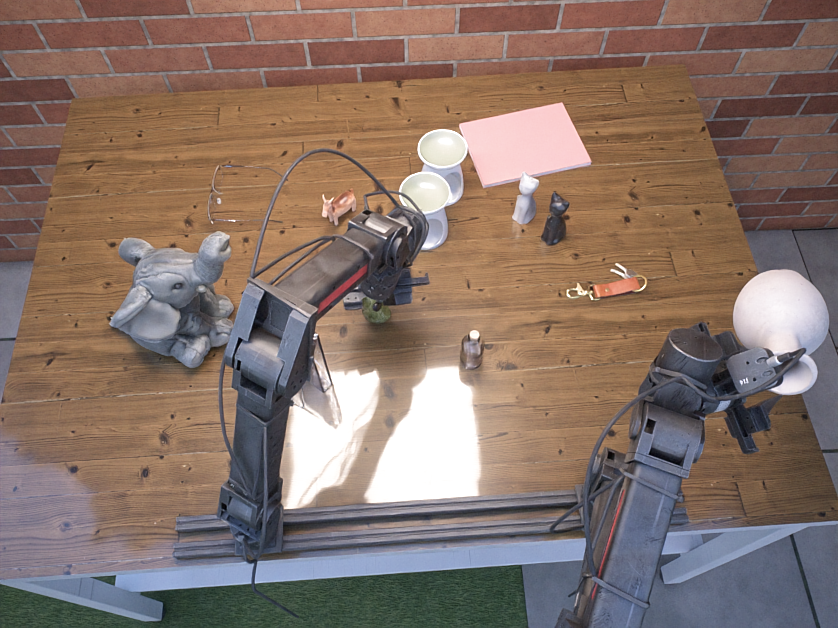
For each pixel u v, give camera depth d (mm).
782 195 2128
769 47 1627
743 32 1586
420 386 1197
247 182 1415
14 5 1446
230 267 1318
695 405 792
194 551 1051
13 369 1221
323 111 1506
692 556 1565
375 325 1255
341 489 1114
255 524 945
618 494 931
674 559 1804
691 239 1336
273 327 809
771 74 1700
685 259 1314
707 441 1145
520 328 1249
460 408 1177
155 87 1653
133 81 1634
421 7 1491
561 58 1628
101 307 1279
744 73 1693
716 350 792
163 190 1408
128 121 1498
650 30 1570
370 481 1120
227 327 1219
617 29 1563
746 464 1126
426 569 1578
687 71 1680
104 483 1123
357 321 1259
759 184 2076
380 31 1541
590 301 1273
